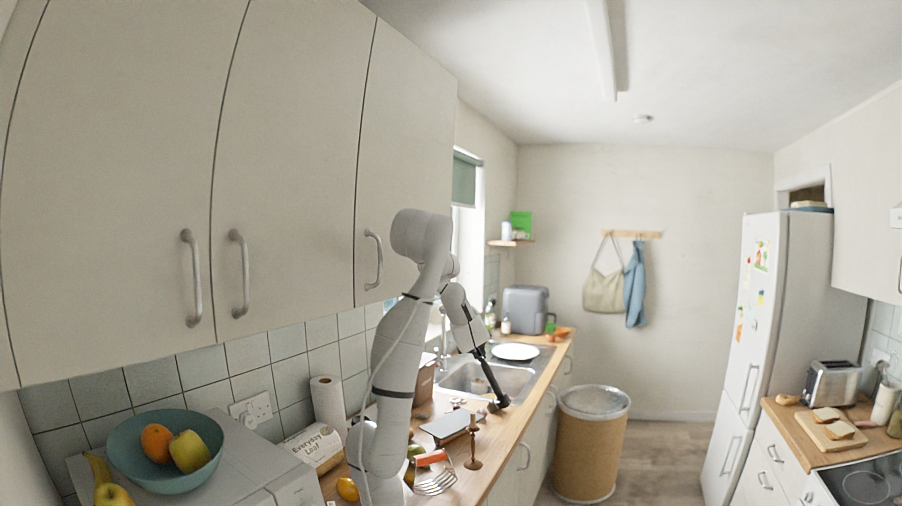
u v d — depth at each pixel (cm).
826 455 76.0
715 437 178.8
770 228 140.0
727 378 181.1
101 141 24.2
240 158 48.9
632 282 280.9
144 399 46.4
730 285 267.0
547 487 200.2
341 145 73.3
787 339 129.6
